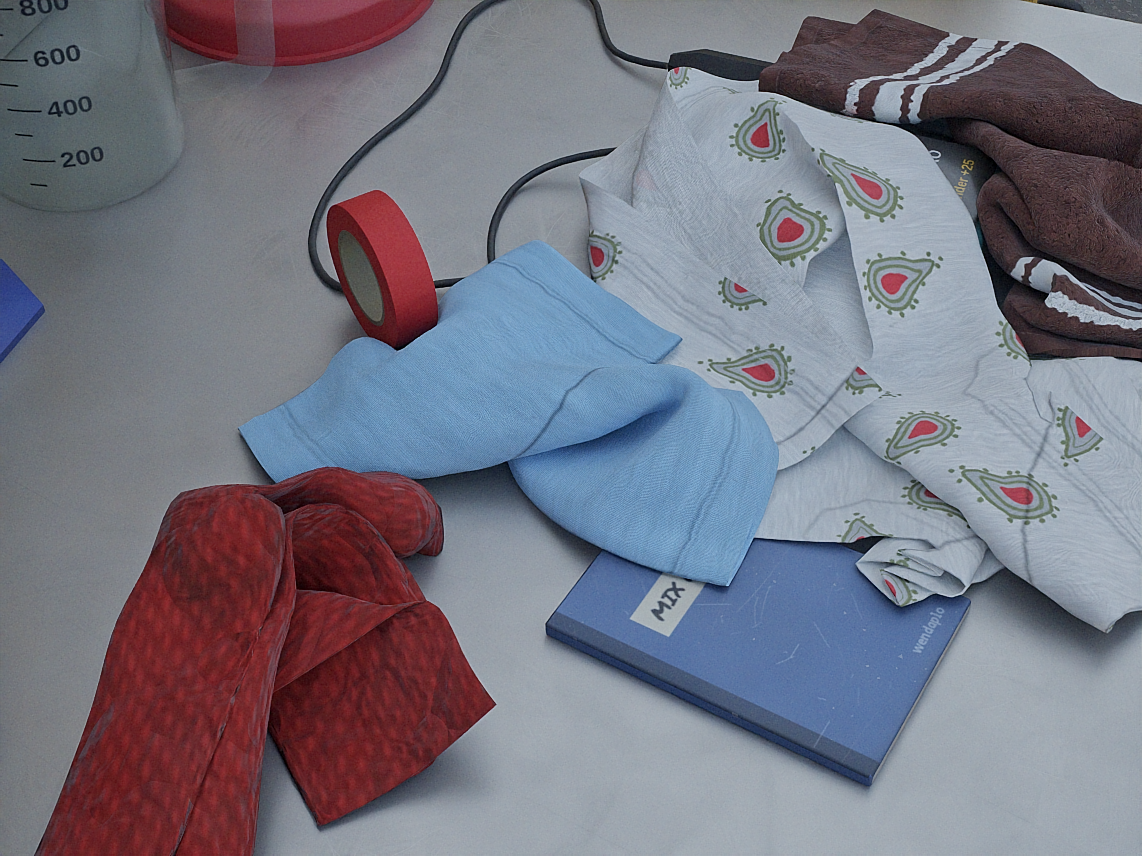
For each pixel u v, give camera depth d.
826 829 0.597
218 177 0.842
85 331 0.769
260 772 0.582
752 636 0.644
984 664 0.643
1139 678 0.639
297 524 0.634
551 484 0.685
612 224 0.778
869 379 0.706
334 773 0.609
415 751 0.605
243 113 0.878
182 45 0.917
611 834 0.596
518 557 0.680
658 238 0.771
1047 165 0.750
